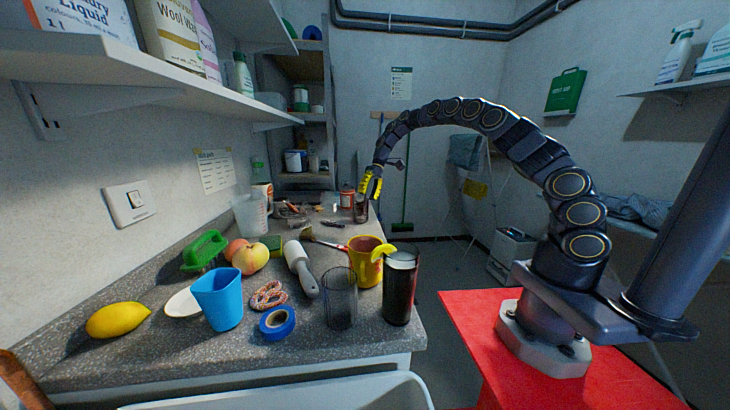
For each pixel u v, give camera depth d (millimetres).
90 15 237
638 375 398
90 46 187
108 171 397
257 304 409
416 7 1744
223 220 741
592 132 1291
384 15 1693
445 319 1435
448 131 2123
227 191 802
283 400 319
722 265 856
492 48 1921
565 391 371
